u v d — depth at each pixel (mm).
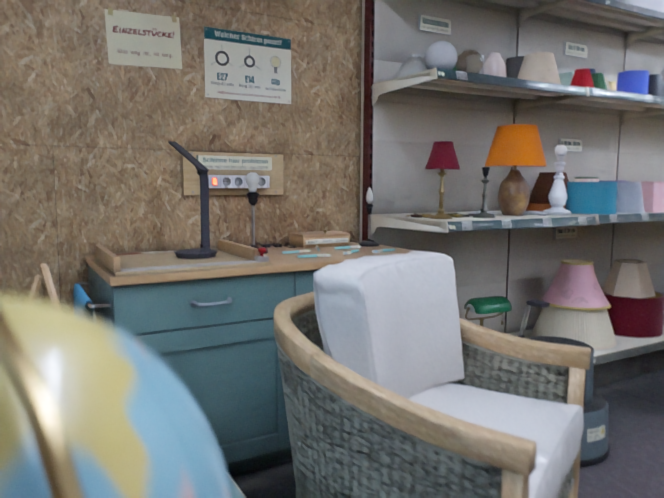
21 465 152
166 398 206
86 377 182
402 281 1705
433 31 2968
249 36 2575
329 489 1464
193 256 2106
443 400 1708
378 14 2800
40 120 2200
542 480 1317
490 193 3300
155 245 2466
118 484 166
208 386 1996
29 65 2164
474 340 1919
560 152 2914
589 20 3401
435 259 1866
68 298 2315
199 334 1952
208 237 2150
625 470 2198
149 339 1868
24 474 151
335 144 2858
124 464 171
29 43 2157
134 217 2410
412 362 1671
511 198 2822
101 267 1975
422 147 3020
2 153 2149
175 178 2479
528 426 1545
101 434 171
